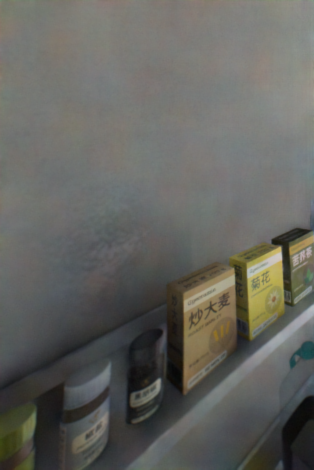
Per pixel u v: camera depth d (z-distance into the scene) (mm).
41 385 467
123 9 607
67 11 534
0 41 467
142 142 612
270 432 806
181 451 633
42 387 468
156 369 404
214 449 691
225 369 470
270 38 966
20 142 471
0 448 296
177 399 426
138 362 395
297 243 661
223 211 758
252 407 780
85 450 347
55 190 498
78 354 501
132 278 577
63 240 501
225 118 790
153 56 647
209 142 743
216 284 486
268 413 821
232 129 806
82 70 542
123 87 593
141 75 623
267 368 830
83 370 371
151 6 654
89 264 526
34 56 494
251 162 851
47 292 483
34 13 500
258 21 927
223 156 774
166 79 667
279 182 938
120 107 585
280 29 1011
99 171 548
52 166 497
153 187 622
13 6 482
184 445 638
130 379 393
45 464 364
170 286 466
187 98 705
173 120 671
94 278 530
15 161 466
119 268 561
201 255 697
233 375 462
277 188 928
